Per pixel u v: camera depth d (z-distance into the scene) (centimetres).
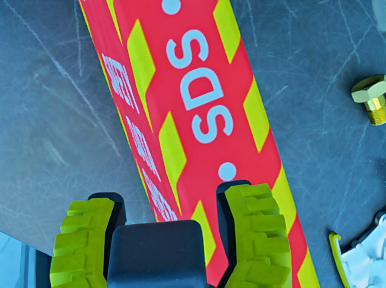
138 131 47.3
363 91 61.6
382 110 62.2
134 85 39.1
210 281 37.2
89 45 61.1
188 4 35.6
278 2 62.8
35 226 61.8
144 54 35.5
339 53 63.9
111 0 35.4
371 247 65.5
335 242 63.9
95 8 46.2
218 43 35.9
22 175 61.3
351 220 65.4
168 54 35.7
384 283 65.4
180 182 36.3
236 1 62.3
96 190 62.2
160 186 45.7
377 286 65.2
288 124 63.8
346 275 64.6
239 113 36.4
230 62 36.1
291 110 63.8
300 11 63.1
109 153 62.1
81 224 26.4
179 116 36.0
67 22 60.7
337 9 63.5
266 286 22.0
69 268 23.9
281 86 63.5
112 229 26.3
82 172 61.9
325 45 63.6
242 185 27.8
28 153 61.2
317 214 64.9
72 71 61.1
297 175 64.4
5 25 60.0
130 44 35.5
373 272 65.1
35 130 61.1
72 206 27.7
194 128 36.1
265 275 22.3
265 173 36.8
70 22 60.7
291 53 63.3
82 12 60.7
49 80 60.9
